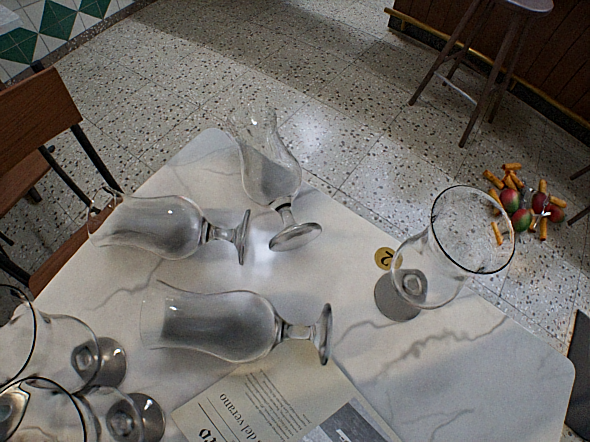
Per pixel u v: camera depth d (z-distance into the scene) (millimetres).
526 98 1771
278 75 1707
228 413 338
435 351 386
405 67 1825
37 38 1584
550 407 348
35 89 489
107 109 1555
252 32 1910
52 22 1602
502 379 368
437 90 1747
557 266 1268
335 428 336
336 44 1886
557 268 1263
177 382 355
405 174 1441
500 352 385
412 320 405
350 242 451
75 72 1716
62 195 1303
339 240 452
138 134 1476
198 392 352
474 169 1488
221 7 2075
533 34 1471
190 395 349
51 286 393
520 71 1681
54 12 1578
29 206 1267
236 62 1750
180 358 369
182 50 1802
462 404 354
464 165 1494
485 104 1736
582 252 1310
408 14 1891
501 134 1627
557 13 1333
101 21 1881
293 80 1693
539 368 373
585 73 1431
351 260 439
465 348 388
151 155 1420
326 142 1498
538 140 1644
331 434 333
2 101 458
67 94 543
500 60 1145
